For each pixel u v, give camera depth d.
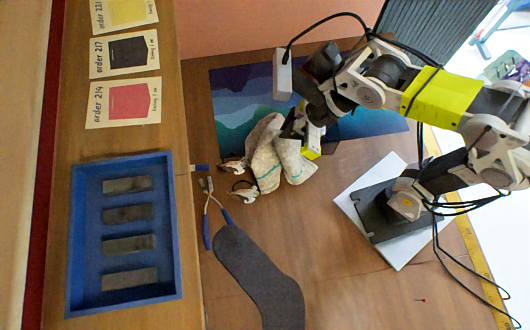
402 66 0.453
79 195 0.370
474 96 0.397
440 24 1.140
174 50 0.467
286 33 1.017
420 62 1.336
